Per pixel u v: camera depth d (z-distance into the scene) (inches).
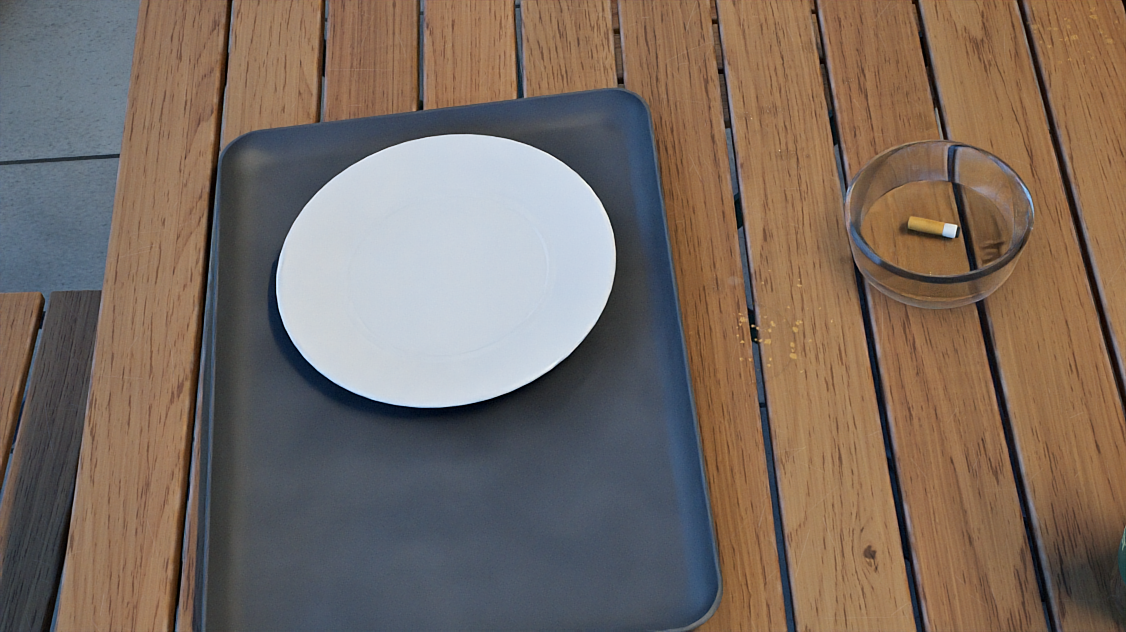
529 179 42.38
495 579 37.06
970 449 38.05
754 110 43.98
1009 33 44.73
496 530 37.71
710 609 35.63
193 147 44.77
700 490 37.33
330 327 40.42
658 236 41.41
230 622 36.86
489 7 46.75
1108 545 36.54
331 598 37.12
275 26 46.97
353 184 42.61
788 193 42.41
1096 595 35.93
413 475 38.65
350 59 46.08
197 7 47.60
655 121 44.04
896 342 39.75
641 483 38.08
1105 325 39.86
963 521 37.10
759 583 36.65
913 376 39.21
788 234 41.71
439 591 37.00
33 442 53.15
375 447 39.14
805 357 39.72
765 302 40.66
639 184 42.65
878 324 40.07
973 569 36.46
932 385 39.04
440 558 37.44
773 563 36.89
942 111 43.56
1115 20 44.68
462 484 38.42
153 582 37.81
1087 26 44.65
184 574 37.87
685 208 42.40
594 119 43.97
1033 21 44.90
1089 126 42.82
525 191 42.29
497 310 40.53
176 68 46.38
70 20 89.27
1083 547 36.55
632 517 37.63
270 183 43.73
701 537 36.90
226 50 47.14
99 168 83.53
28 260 80.70
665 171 43.10
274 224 42.98
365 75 45.71
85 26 88.96
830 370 39.47
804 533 37.22
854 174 42.58
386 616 36.78
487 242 41.67
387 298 40.97
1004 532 36.88
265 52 46.46
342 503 38.40
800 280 40.93
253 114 45.25
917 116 43.44
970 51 44.50
